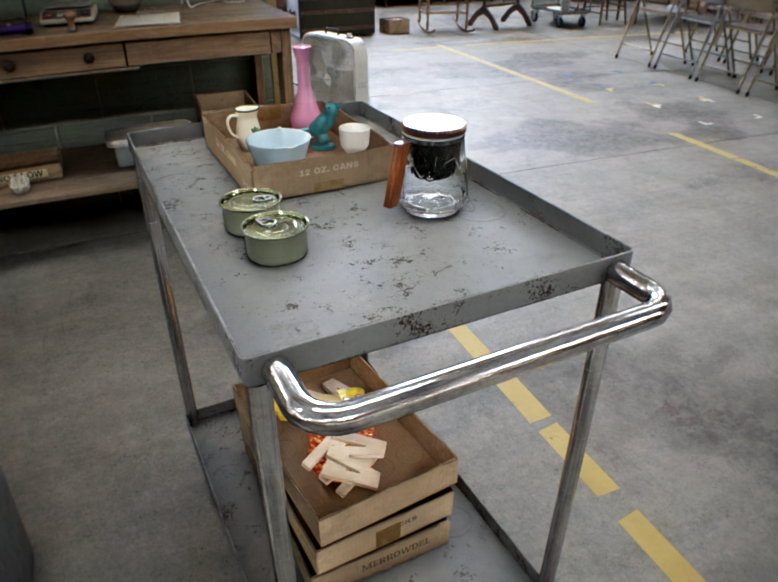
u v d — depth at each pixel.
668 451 1.616
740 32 7.705
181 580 1.299
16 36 2.011
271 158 0.922
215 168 1.035
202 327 2.101
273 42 2.316
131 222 2.810
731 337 2.052
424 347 2.008
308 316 0.659
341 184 0.955
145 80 2.767
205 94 2.746
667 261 2.501
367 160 0.955
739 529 1.403
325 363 0.590
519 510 1.459
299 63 1.086
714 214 2.897
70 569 1.315
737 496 1.485
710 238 2.681
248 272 0.738
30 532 1.394
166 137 1.144
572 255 0.775
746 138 3.909
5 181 2.353
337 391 1.311
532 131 3.970
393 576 1.120
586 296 2.272
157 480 1.533
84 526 1.412
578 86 5.025
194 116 2.924
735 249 2.594
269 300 0.685
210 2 2.675
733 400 1.784
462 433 1.678
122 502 1.473
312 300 0.685
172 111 2.877
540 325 2.114
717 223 2.812
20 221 2.827
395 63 5.741
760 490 1.499
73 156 2.653
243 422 1.295
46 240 2.659
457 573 1.125
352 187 0.963
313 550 1.022
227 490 1.288
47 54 2.046
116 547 1.366
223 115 1.122
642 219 2.843
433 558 1.152
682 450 1.618
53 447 1.623
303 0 6.769
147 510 1.454
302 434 1.244
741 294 2.285
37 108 2.648
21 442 1.636
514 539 1.391
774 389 1.823
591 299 2.255
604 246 0.765
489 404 1.777
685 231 2.738
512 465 1.580
